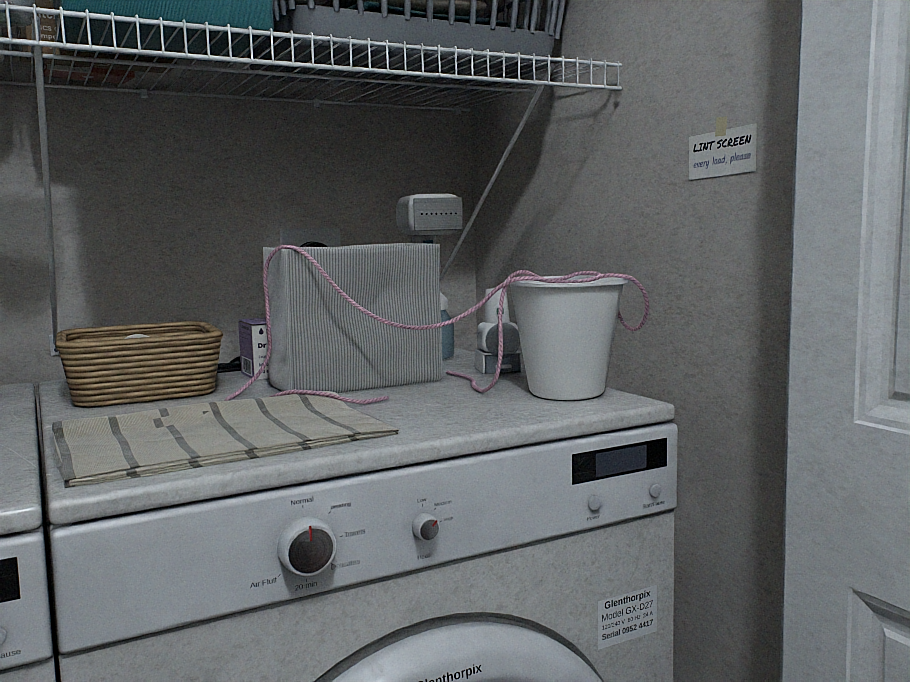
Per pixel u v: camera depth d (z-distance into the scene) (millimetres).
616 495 958
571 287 976
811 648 850
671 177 1188
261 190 1508
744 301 1085
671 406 991
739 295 1092
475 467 864
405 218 1297
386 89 1601
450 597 873
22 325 1350
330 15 1095
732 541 1139
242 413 953
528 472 896
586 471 933
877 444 765
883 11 731
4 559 665
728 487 1137
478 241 1713
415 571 851
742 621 1136
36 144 1334
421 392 1095
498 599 902
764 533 1087
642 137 1237
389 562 828
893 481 754
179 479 734
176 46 1089
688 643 1237
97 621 703
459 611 880
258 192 1505
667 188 1197
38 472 780
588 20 1331
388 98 1605
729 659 1164
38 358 1366
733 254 1095
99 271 1395
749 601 1121
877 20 736
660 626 1020
